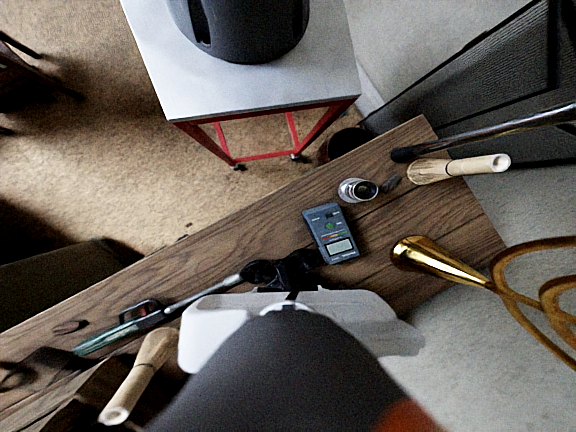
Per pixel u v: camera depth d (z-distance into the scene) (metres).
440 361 0.288
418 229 0.345
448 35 0.577
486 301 0.334
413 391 0.272
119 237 1.031
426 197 0.337
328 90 0.340
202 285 0.310
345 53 0.334
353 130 0.855
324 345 0.070
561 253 0.348
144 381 0.240
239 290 0.319
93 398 0.252
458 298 0.362
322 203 0.314
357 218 0.327
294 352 0.063
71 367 0.304
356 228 0.329
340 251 0.302
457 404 0.241
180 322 0.315
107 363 0.290
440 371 0.278
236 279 0.295
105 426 0.278
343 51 0.333
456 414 0.234
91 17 0.869
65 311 0.289
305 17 0.295
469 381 0.255
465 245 0.363
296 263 0.325
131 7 0.286
